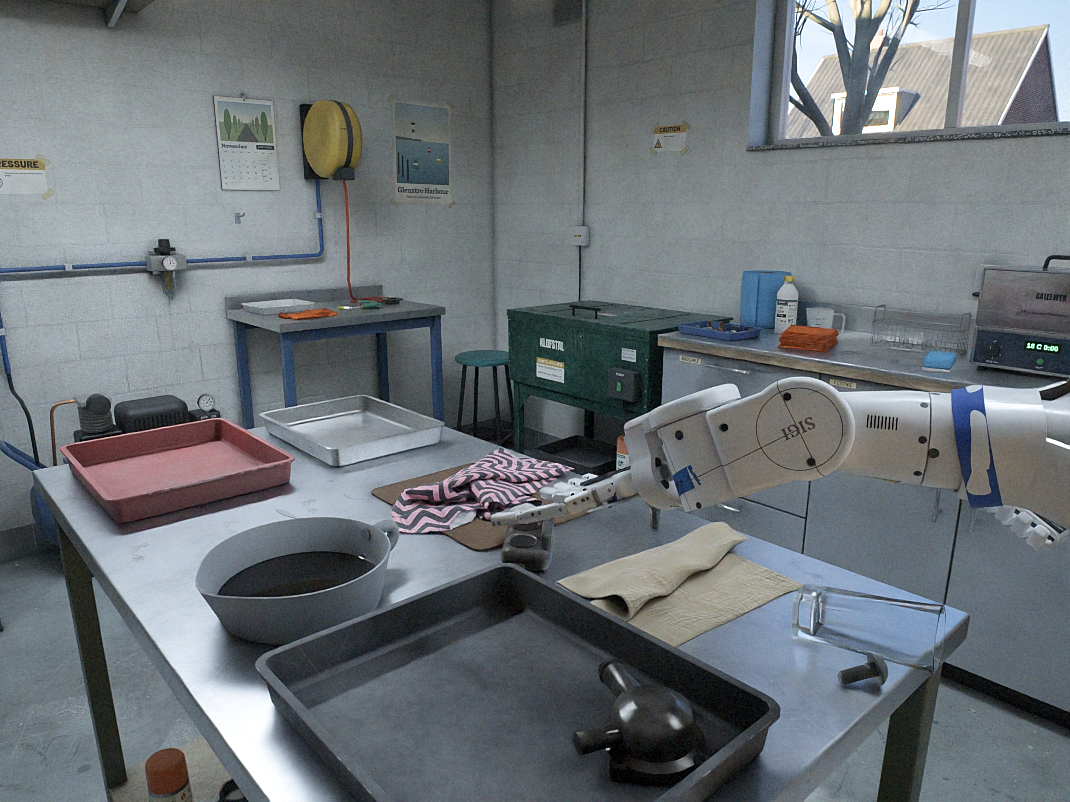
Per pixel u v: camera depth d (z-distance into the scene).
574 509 0.733
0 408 2.801
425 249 3.919
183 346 3.205
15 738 1.930
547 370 3.198
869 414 0.588
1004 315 1.999
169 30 2.934
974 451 0.553
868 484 2.190
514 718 0.676
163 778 1.248
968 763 1.849
